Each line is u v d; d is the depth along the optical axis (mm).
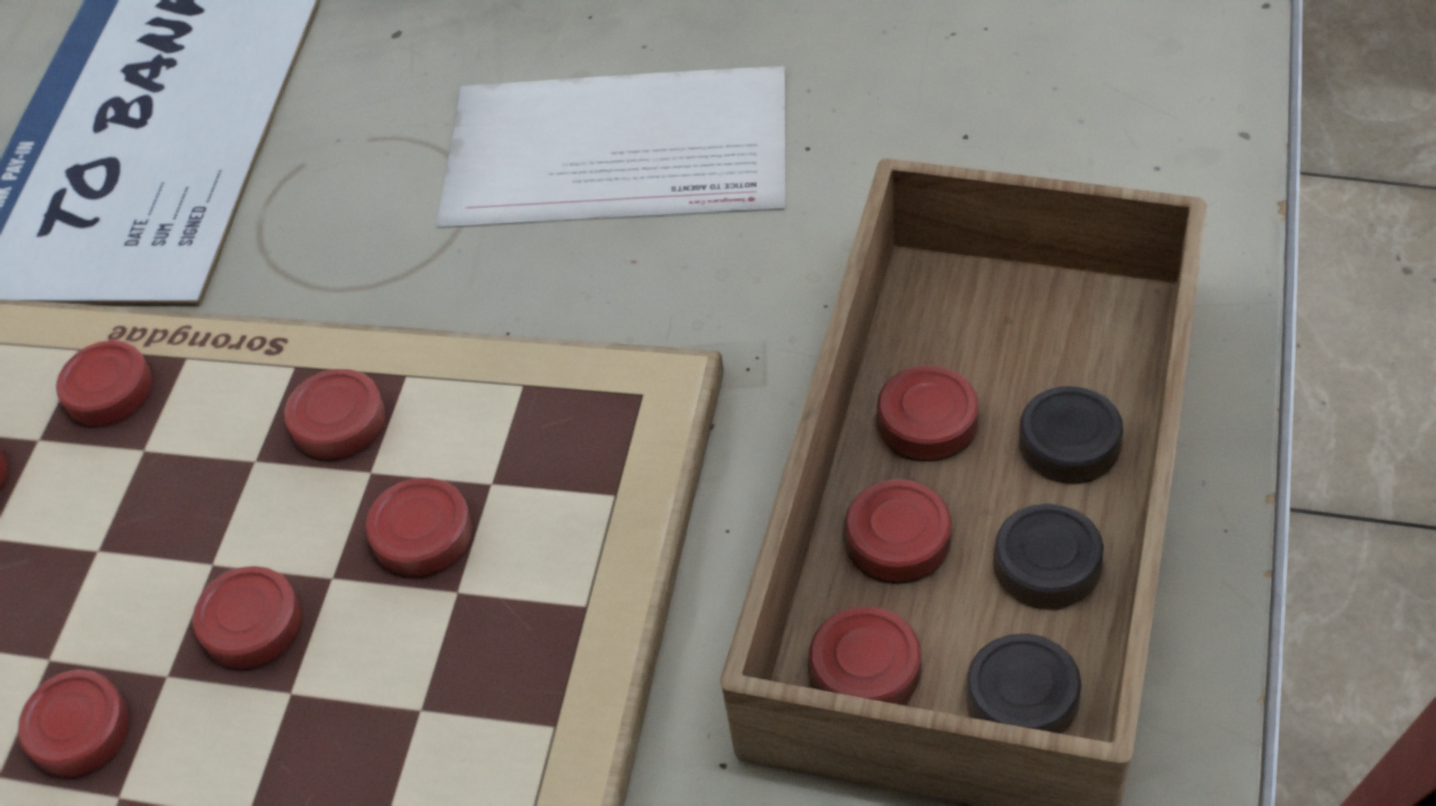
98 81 680
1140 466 514
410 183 628
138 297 599
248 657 485
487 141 637
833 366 502
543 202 614
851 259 527
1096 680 470
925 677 476
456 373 554
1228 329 551
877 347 552
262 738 475
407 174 631
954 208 558
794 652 485
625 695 474
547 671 481
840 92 638
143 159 646
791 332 566
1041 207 547
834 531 509
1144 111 618
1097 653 476
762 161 617
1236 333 549
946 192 553
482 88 654
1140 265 556
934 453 519
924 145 616
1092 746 418
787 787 464
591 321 577
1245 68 628
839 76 644
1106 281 561
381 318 586
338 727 476
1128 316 551
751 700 439
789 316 570
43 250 620
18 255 619
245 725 478
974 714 462
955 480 517
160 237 618
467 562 507
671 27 671
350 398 539
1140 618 439
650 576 498
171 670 492
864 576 498
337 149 643
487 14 687
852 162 614
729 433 542
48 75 686
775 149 621
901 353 550
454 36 680
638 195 612
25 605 511
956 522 507
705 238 596
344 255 607
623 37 669
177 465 540
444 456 533
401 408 547
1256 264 567
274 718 479
